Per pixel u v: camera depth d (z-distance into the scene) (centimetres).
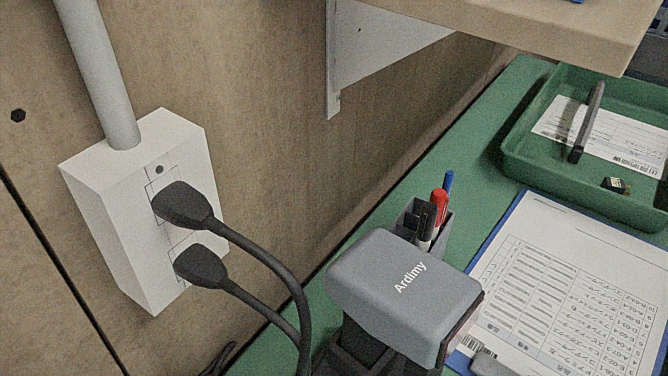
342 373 48.4
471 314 34.5
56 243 29.1
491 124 83.6
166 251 31.7
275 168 46.0
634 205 63.3
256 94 38.9
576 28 22.6
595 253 62.2
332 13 42.3
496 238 63.9
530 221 66.2
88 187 25.8
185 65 31.6
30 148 25.3
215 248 36.2
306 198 53.9
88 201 27.3
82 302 33.7
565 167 74.9
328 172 55.8
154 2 27.8
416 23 38.4
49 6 23.2
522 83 93.8
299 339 29.8
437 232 53.9
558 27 23.0
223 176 39.9
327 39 43.7
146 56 28.8
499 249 62.5
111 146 28.1
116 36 26.7
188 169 30.1
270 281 55.2
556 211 67.7
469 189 71.3
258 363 51.0
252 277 51.2
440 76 74.0
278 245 53.1
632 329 54.2
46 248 29.7
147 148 28.2
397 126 67.8
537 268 60.3
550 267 60.5
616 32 22.3
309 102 46.1
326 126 50.8
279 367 50.7
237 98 37.2
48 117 25.4
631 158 76.5
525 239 63.8
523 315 55.3
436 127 83.4
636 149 78.3
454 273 36.2
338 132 53.7
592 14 23.7
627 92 87.2
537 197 69.8
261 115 40.7
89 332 34.6
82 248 30.9
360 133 58.6
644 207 62.2
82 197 27.6
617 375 50.2
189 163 30.0
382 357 46.6
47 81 24.6
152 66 29.5
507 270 60.0
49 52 24.1
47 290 30.0
